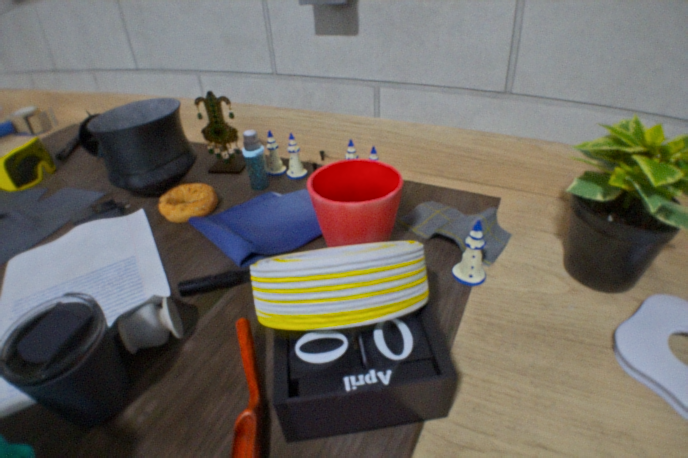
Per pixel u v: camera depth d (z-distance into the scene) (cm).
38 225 56.8
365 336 30.0
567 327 36.1
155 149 56.8
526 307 38.6
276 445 28.8
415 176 62.8
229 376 34.1
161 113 64.7
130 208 59.9
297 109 69.7
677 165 31.9
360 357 32.8
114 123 61.9
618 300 38.3
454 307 39.2
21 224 56.7
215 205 57.3
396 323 30.8
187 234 52.9
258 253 46.0
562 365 32.8
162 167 58.3
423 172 63.2
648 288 39.2
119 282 45.3
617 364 32.2
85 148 71.7
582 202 38.5
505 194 56.6
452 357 34.5
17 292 44.6
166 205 54.6
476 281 41.3
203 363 35.4
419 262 30.7
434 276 43.1
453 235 45.0
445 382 26.5
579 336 35.1
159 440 29.3
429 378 26.3
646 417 27.8
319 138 69.3
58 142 89.6
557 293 39.9
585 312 37.4
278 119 71.3
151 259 48.5
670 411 27.8
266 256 47.5
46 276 46.9
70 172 73.7
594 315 37.0
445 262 44.9
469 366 33.6
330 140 68.4
